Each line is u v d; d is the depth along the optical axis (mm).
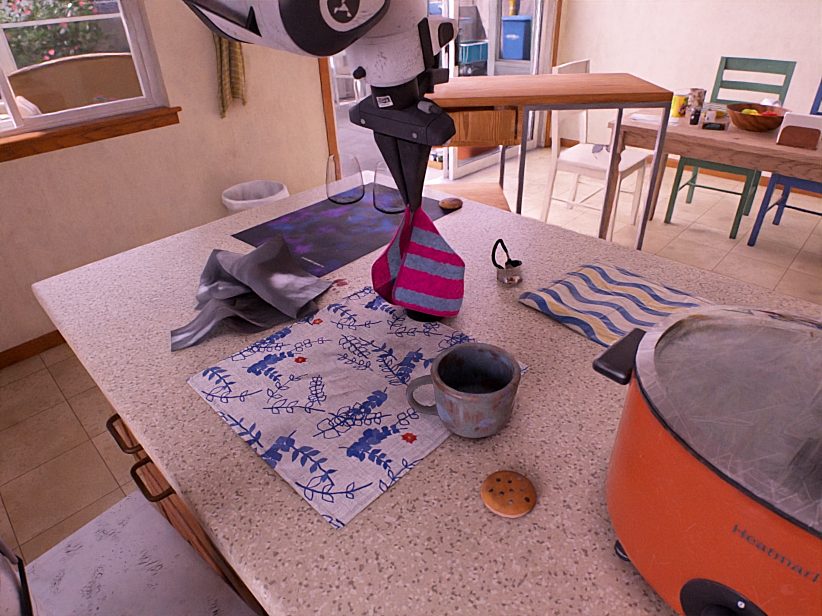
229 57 2413
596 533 473
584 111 3134
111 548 615
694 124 2398
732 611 343
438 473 540
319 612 421
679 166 3067
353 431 593
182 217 2570
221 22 459
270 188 2736
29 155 2006
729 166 2896
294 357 716
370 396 644
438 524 489
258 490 529
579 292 832
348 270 931
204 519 504
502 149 2501
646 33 3929
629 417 413
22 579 382
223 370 697
